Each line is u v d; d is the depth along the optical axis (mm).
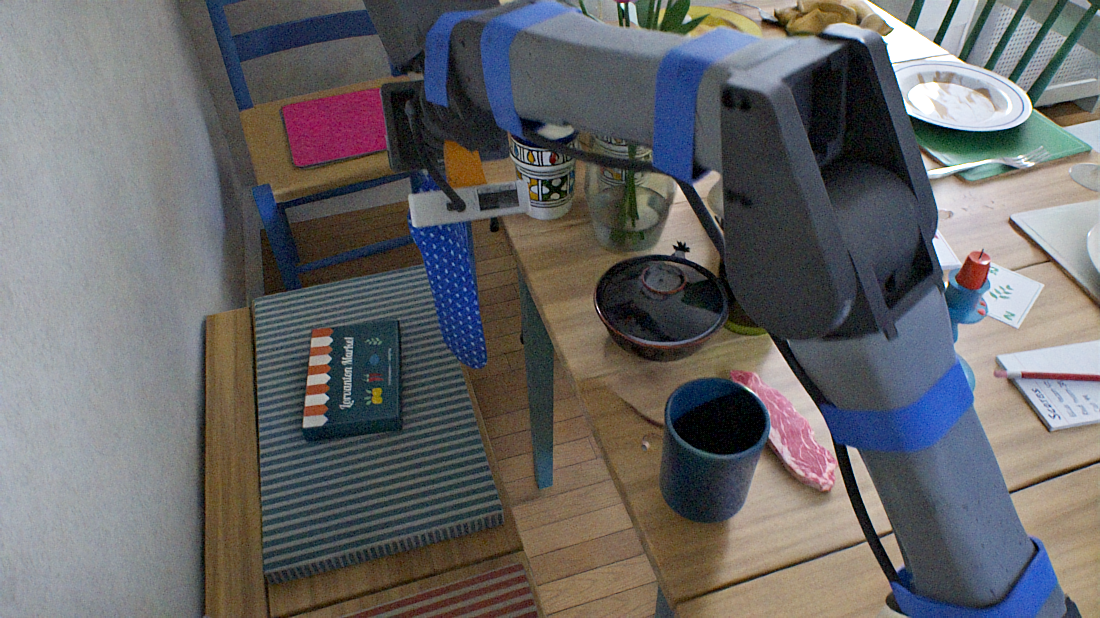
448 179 595
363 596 920
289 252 1592
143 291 985
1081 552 607
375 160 1575
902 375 350
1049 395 716
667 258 790
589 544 1448
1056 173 986
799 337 359
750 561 609
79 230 808
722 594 590
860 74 363
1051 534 619
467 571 930
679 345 700
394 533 929
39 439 614
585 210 945
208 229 1492
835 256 328
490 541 958
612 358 768
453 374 1112
